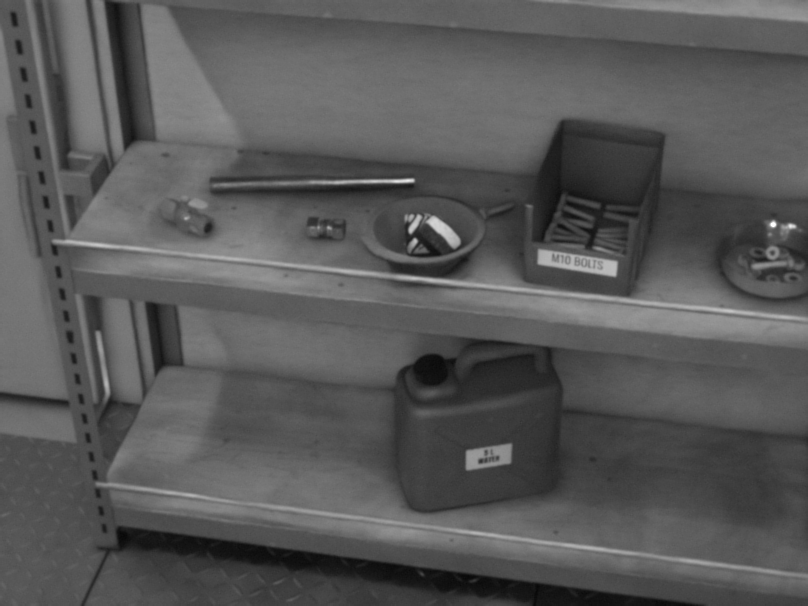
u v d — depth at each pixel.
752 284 1.944
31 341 2.560
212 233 2.105
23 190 2.336
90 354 2.553
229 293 2.008
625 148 2.100
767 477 2.340
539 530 2.252
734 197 2.169
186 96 2.266
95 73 2.259
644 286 1.992
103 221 2.133
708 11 1.645
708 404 2.422
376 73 2.180
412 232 2.012
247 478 2.351
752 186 2.170
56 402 2.646
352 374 2.530
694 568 2.186
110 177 2.230
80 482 2.491
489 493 2.279
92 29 2.225
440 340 2.450
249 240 2.090
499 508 2.291
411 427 2.182
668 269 2.024
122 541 2.369
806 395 2.373
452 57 2.141
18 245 2.439
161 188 2.203
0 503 2.452
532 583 2.299
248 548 2.365
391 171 2.236
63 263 2.030
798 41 1.641
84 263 2.048
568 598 2.274
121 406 2.649
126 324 2.546
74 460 2.535
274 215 2.141
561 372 2.441
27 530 2.401
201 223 2.075
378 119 2.225
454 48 2.131
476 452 2.220
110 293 2.049
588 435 2.425
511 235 2.094
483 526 2.260
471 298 1.974
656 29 1.665
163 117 2.297
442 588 2.293
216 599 2.279
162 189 2.201
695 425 2.452
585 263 1.950
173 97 2.272
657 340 1.918
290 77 2.212
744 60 2.056
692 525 2.257
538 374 2.222
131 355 2.586
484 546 2.226
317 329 2.487
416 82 2.176
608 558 2.204
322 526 2.263
